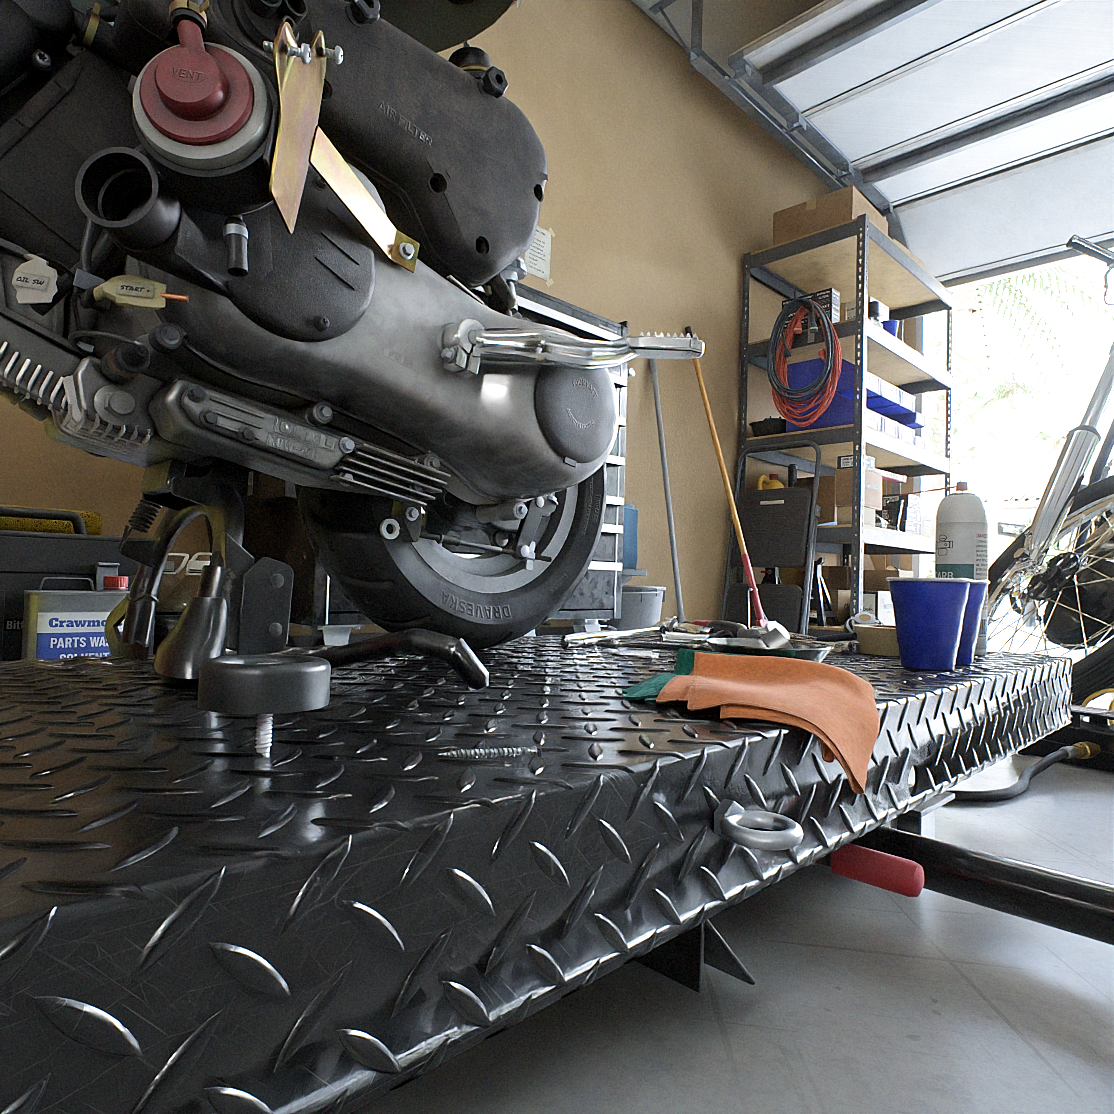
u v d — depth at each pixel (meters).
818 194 4.319
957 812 0.915
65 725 0.403
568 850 0.317
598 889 0.330
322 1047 0.237
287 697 0.335
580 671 0.701
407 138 0.588
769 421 3.607
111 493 1.737
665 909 0.363
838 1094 0.398
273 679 0.331
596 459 0.711
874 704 0.538
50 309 0.501
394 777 0.315
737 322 3.691
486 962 0.285
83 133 0.519
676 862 0.372
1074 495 1.691
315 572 1.589
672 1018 0.464
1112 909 0.521
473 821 0.280
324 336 0.537
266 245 0.503
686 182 3.380
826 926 0.596
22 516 1.373
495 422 0.644
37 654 1.218
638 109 3.133
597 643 1.027
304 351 0.539
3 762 0.319
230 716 0.436
